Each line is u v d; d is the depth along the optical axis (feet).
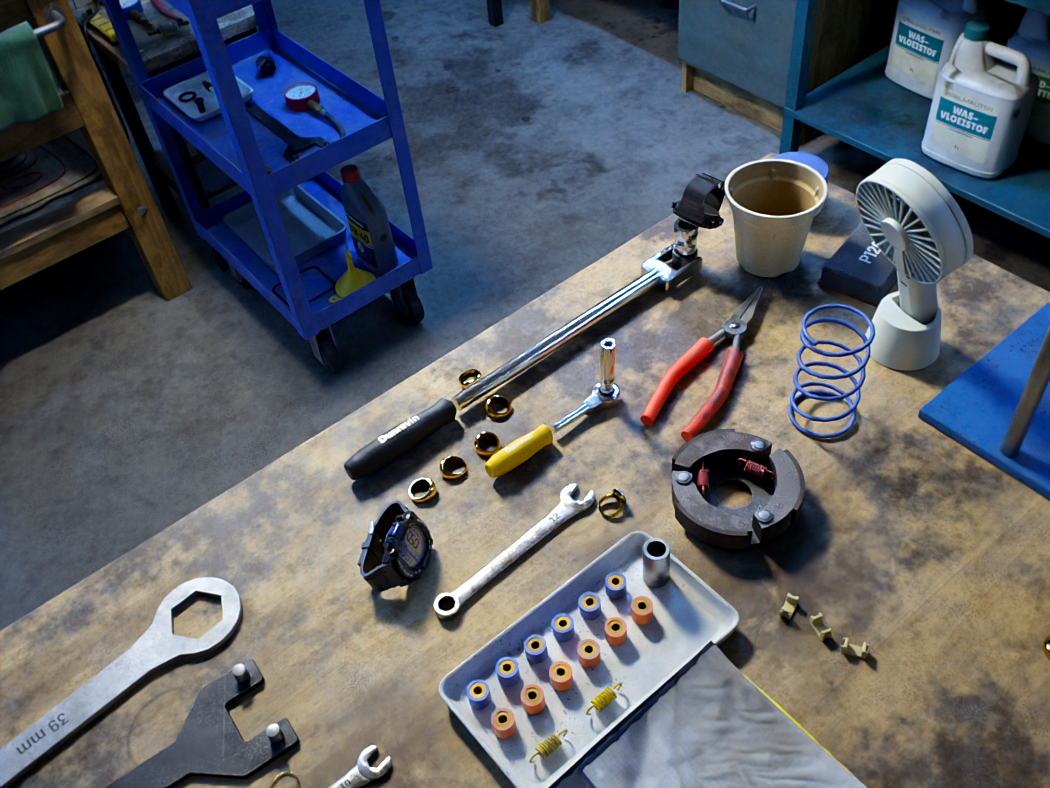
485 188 8.617
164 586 2.614
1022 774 2.093
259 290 7.074
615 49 10.033
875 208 2.618
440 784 2.191
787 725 2.173
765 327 3.064
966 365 2.884
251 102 6.744
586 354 3.055
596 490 2.699
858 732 2.185
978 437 2.662
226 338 7.599
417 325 7.503
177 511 6.493
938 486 2.606
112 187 7.196
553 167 8.738
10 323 7.957
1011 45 7.047
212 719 2.328
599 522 2.627
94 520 6.505
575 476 2.738
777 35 8.038
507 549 2.574
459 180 8.733
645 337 3.082
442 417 2.853
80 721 2.351
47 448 6.984
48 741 2.324
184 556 2.674
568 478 2.735
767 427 2.794
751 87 8.562
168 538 2.720
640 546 2.542
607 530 2.607
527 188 8.561
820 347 2.985
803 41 7.455
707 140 8.804
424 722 2.290
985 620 2.338
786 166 3.175
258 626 2.506
